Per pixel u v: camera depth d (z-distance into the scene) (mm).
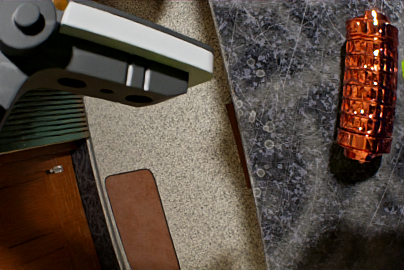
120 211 1651
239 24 231
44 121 1452
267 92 227
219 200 1311
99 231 1794
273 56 221
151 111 1441
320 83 205
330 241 215
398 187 183
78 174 1820
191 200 1389
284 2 209
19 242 1401
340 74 197
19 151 1440
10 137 1269
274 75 223
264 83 228
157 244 1537
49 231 1594
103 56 55
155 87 62
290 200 229
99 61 55
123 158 1584
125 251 1687
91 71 54
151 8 1362
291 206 229
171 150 1409
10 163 1453
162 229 1503
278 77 221
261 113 232
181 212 1430
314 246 222
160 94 63
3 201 1370
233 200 1275
